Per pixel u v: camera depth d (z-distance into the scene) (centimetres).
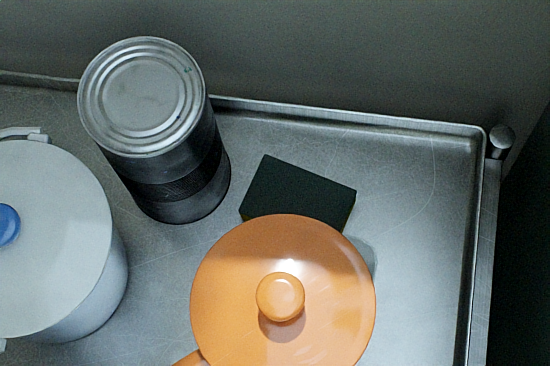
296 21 82.6
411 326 86.8
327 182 88.1
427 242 89.1
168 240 90.5
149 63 74.3
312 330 63.8
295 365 63.4
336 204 87.4
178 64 74.1
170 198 83.0
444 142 92.0
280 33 85.3
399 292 87.8
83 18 88.3
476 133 90.1
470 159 91.3
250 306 64.4
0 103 95.7
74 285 74.2
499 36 79.8
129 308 88.7
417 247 89.0
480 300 86.5
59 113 95.1
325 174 91.6
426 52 84.7
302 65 91.2
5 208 72.9
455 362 85.5
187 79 73.7
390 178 91.2
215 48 90.3
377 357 86.1
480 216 88.9
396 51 85.3
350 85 94.0
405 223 89.7
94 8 85.9
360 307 64.5
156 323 88.1
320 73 92.3
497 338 103.8
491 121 97.6
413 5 76.9
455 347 85.9
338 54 87.7
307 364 63.4
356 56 87.5
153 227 90.9
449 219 89.6
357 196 90.8
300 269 65.1
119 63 74.5
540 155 91.3
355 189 91.0
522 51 81.8
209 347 64.3
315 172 91.7
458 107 95.4
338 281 64.9
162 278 89.4
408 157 91.7
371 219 90.0
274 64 91.9
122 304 88.8
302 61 90.3
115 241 79.4
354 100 97.5
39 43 95.3
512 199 105.2
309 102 99.8
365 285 65.0
